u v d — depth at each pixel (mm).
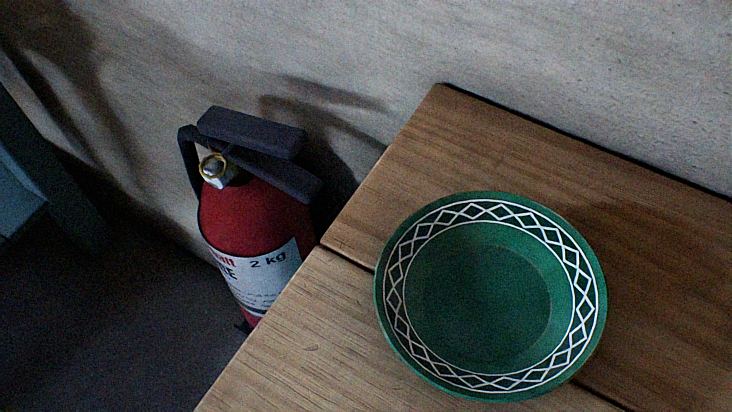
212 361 1201
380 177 475
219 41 656
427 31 487
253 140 556
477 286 423
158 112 875
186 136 640
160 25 697
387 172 477
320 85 616
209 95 757
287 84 647
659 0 372
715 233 436
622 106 441
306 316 427
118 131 1014
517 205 433
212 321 1239
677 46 387
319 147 707
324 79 605
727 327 405
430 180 471
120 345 1229
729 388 388
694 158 442
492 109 498
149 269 1302
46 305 1280
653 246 434
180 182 1039
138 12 702
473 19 454
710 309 411
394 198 466
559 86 458
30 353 1235
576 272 411
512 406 391
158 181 1092
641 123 444
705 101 405
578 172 466
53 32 863
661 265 428
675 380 392
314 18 547
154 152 1000
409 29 496
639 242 436
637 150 464
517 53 456
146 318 1252
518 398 370
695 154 439
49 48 911
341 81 593
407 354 389
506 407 391
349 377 406
